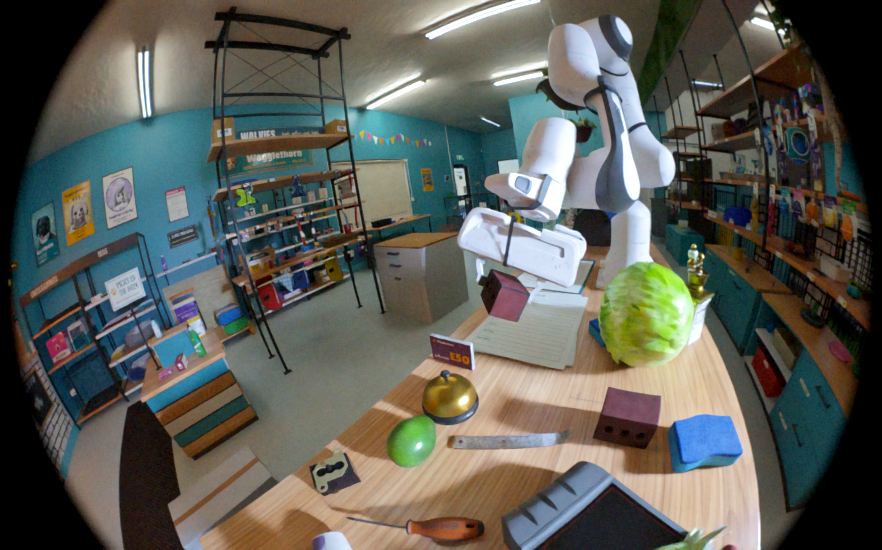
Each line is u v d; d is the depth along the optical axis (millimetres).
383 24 1952
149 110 1287
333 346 2343
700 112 1354
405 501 214
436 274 2511
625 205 333
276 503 192
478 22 2102
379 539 167
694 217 2821
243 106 2679
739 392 771
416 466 261
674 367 301
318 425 1381
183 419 905
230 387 1236
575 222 1039
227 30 974
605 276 616
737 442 115
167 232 2099
